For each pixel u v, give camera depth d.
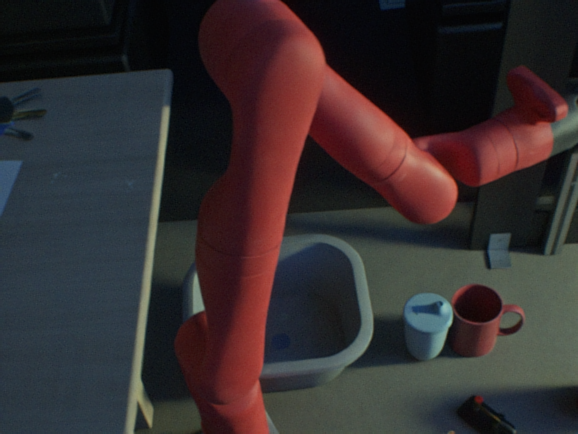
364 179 0.879
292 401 1.312
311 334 1.380
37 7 1.420
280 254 1.367
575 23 1.072
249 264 0.833
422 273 1.436
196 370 0.979
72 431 0.502
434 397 1.288
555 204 1.336
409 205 0.914
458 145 0.949
